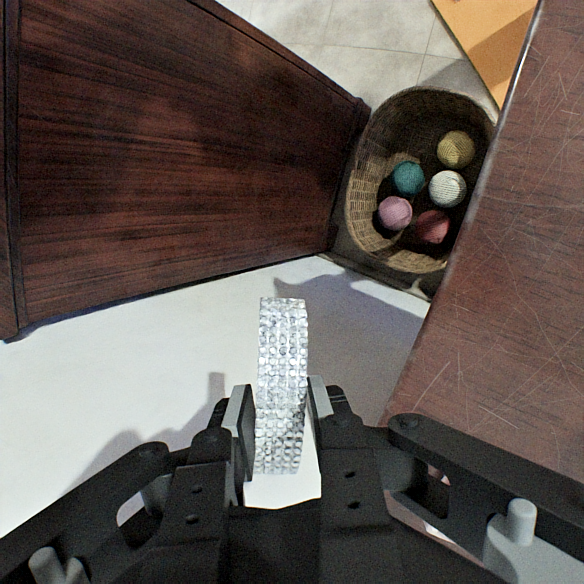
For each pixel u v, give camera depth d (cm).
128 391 32.9
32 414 26.7
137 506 22.3
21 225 30.5
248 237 64.7
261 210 64.6
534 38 12.6
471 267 16.6
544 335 15.2
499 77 66.5
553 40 12.2
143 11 30.8
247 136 52.9
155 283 49.8
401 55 77.7
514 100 13.7
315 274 81.7
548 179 13.7
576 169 13.0
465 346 17.6
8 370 30.3
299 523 6.1
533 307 15.3
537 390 15.9
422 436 8.3
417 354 19.3
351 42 83.5
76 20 26.4
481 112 60.5
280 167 63.8
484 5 64.0
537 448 16.3
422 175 77.5
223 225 57.4
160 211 45.2
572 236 13.7
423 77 76.5
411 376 19.7
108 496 7.2
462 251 16.7
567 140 12.9
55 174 31.4
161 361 38.8
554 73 12.6
